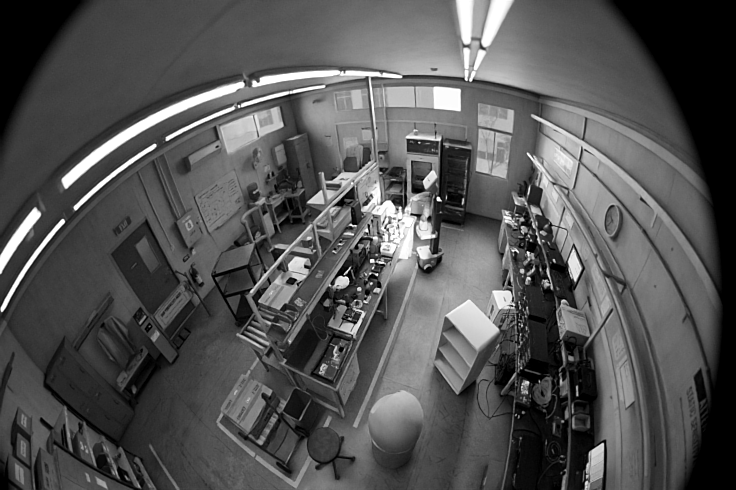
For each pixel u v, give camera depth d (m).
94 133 0.387
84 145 0.389
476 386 2.595
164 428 2.677
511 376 2.335
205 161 3.696
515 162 3.864
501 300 2.825
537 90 2.020
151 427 2.678
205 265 4.457
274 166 5.568
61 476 0.515
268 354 2.460
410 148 4.315
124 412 2.620
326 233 2.864
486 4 0.225
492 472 1.782
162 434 2.608
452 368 2.766
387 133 4.965
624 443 0.595
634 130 0.499
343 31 0.661
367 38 0.815
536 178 3.288
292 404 2.533
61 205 0.735
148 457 2.333
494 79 2.369
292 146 5.480
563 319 1.597
